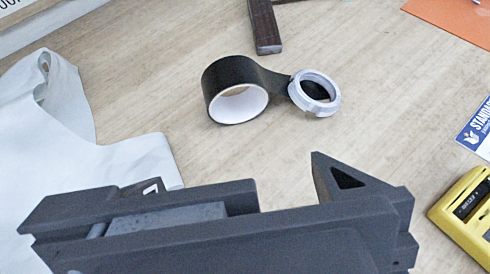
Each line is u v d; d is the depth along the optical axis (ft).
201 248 0.257
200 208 0.299
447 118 0.882
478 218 0.653
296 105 0.961
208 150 0.902
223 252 0.251
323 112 0.861
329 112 0.869
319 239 0.246
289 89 0.894
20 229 0.309
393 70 1.001
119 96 1.058
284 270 0.226
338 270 0.219
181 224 0.283
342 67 1.030
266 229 0.250
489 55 0.996
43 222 0.308
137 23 1.279
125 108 1.025
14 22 1.156
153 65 1.128
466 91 0.927
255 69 0.832
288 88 0.902
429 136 0.856
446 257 0.685
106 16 1.329
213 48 1.147
